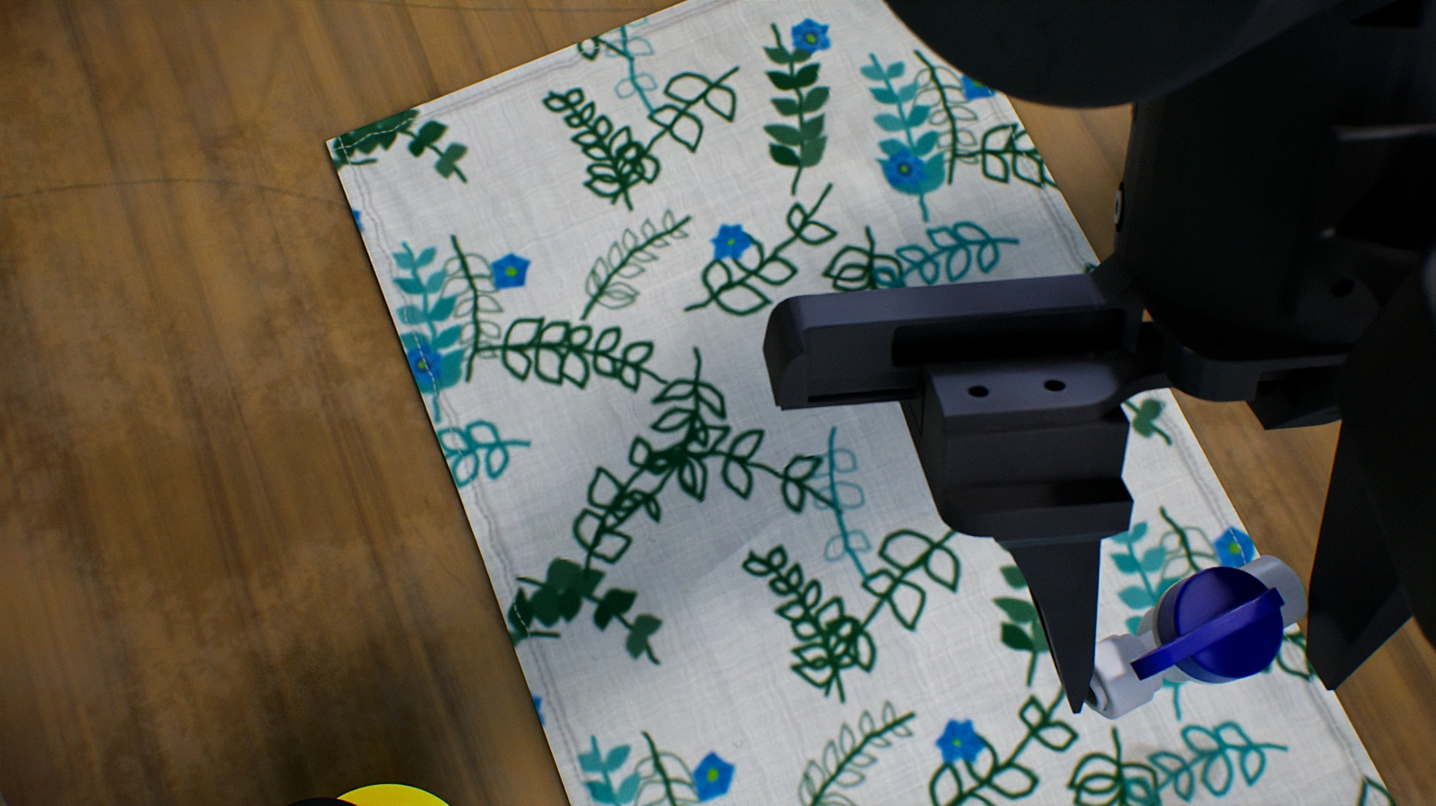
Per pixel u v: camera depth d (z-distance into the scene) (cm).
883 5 56.8
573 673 48.5
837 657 48.5
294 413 51.8
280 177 54.9
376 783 47.6
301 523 50.5
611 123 55.3
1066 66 15.1
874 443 51.0
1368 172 19.7
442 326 52.7
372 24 57.1
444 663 48.8
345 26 57.1
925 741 47.6
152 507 50.8
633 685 48.3
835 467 50.7
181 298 53.4
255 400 52.0
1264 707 47.8
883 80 55.7
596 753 47.6
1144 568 49.4
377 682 48.6
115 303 53.3
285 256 53.8
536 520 50.2
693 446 51.0
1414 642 48.5
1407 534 16.6
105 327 53.0
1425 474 16.1
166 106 56.0
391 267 53.5
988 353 24.1
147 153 55.4
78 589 49.8
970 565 49.5
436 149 55.1
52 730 48.3
